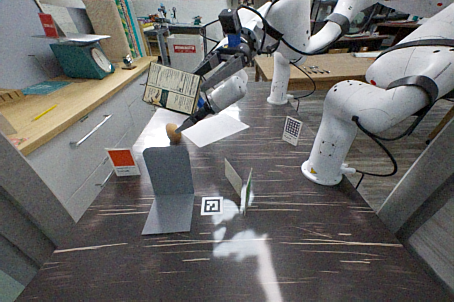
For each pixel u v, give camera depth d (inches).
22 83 43.04
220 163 29.25
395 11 207.24
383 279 17.38
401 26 169.73
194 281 16.80
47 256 22.94
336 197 24.08
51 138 29.45
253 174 27.27
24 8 45.27
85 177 36.40
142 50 72.64
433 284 17.44
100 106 40.82
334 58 87.72
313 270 17.57
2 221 18.87
